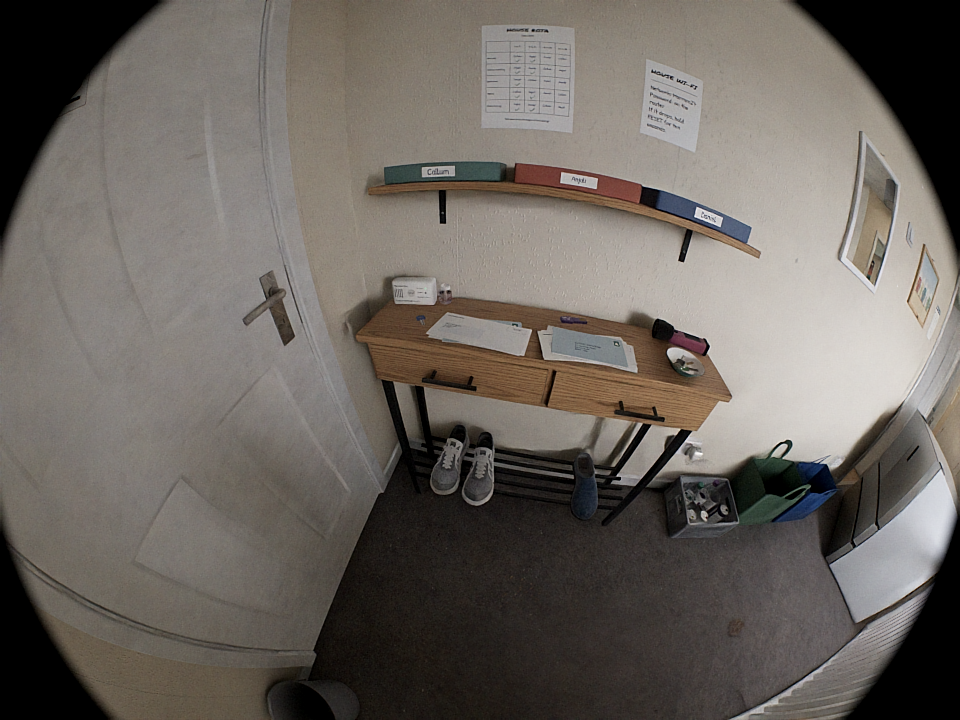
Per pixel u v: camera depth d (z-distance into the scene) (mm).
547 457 1162
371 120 493
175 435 298
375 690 566
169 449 284
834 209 242
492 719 508
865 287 285
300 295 564
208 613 288
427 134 514
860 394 493
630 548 997
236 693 241
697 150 377
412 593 882
